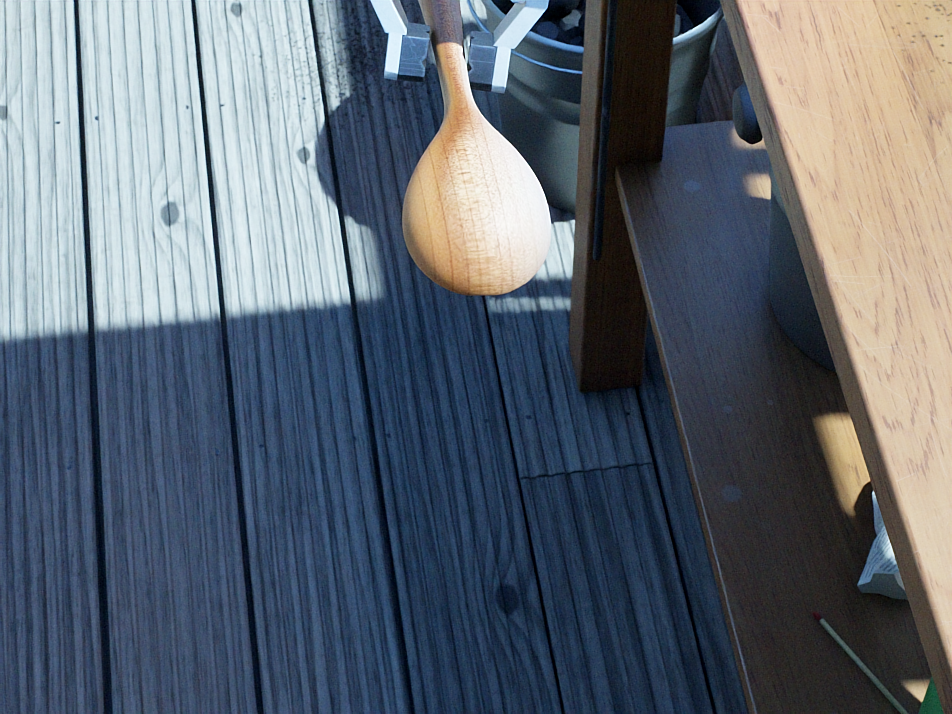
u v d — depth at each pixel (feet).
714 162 6.107
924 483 3.196
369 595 6.394
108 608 6.373
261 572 6.451
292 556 6.478
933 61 3.745
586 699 6.182
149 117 7.611
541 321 7.040
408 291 7.118
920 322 3.385
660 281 5.835
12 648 6.290
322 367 6.921
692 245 5.915
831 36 3.783
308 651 6.285
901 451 3.232
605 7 5.649
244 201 7.373
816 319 5.525
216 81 7.729
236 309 7.079
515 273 2.394
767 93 3.699
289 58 7.802
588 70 5.962
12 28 7.886
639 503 6.599
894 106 3.677
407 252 7.225
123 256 7.212
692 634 6.317
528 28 2.616
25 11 7.942
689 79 6.919
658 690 6.203
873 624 5.173
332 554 6.487
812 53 3.757
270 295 7.116
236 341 6.987
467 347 6.974
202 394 6.856
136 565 6.467
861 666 5.089
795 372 5.644
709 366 5.656
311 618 6.345
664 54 5.804
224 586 6.415
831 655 5.121
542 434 6.767
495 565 6.461
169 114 7.620
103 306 7.085
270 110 7.630
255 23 7.915
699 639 6.311
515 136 7.208
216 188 7.401
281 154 7.499
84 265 7.208
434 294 7.120
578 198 6.404
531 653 6.275
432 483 6.653
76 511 6.577
